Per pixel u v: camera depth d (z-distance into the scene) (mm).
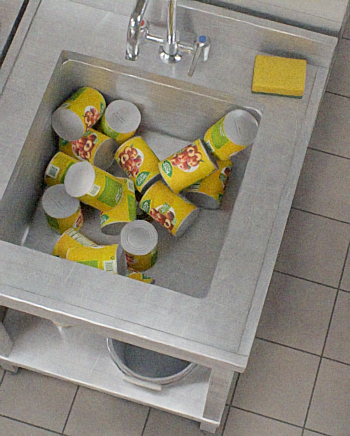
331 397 2568
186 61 1921
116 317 1719
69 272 1750
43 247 2034
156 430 2530
